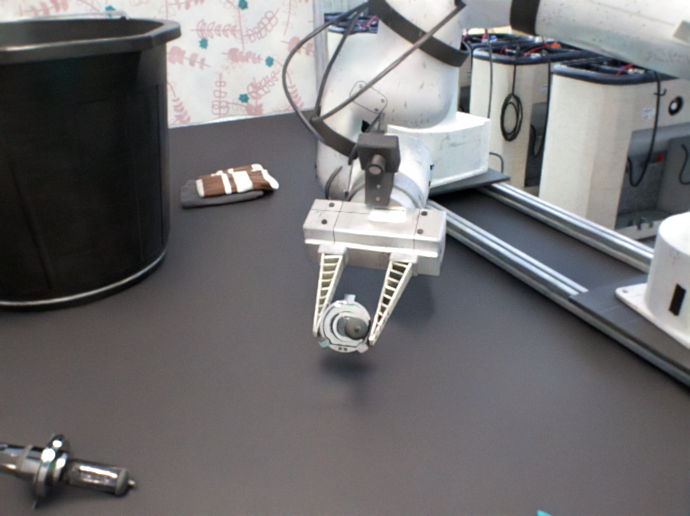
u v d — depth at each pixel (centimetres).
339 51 57.4
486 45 309.7
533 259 66.3
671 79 221.3
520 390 49.6
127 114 58.7
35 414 49.0
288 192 94.6
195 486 41.6
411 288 65.6
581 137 232.3
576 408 47.4
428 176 62.3
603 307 55.7
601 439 44.3
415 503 39.6
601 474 41.4
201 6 131.6
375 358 54.2
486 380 50.9
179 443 45.4
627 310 55.1
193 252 75.8
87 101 54.8
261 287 66.9
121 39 52.7
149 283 68.7
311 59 144.8
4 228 57.3
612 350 54.1
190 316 61.9
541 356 53.7
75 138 55.5
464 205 87.1
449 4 52.8
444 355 54.3
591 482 40.8
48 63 51.4
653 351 49.9
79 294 63.6
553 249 73.1
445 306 61.9
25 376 53.6
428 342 56.2
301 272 69.9
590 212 238.7
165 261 73.7
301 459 43.5
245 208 89.0
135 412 48.7
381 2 54.5
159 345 57.3
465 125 87.8
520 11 39.9
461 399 48.8
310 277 68.7
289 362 54.1
